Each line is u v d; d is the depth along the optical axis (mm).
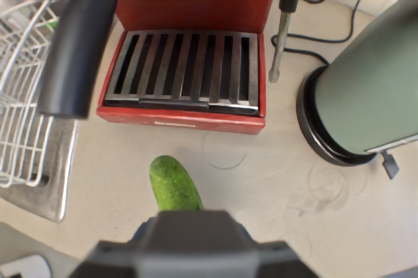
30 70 287
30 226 215
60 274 968
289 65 261
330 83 173
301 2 296
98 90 261
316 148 222
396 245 195
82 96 62
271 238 211
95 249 66
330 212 214
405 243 193
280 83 255
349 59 139
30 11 279
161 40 250
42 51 297
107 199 225
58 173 231
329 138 202
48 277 925
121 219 219
